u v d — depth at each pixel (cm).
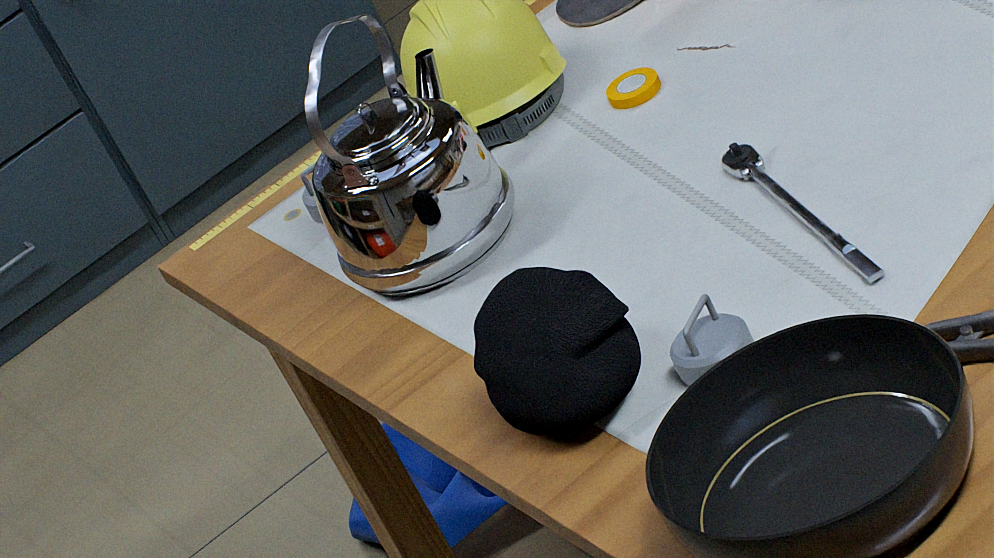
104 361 523.2
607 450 288.7
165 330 522.9
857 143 316.6
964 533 254.2
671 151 333.0
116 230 541.5
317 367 327.4
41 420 515.0
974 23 327.1
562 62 355.3
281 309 342.4
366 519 428.0
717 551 256.1
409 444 441.5
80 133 531.6
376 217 324.3
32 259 533.7
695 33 354.6
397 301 331.8
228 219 368.1
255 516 457.8
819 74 332.9
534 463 292.4
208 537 458.7
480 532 394.6
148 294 537.6
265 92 550.3
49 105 526.5
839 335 275.9
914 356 271.5
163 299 533.3
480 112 349.8
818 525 249.8
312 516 450.6
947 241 293.1
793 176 316.7
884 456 267.4
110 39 529.3
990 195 296.6
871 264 293.3
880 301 289.4
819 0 347.8
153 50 534.8
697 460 275.9
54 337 539.7
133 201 541.7
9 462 507.3
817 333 276.5
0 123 522.3
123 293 542.4
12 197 527.8
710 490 274.8
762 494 270.7
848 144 317.2
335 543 441.5
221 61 543.2
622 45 360.5
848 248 297.1
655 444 271.1
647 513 277.0
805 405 279.1
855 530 250.4
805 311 293.8
